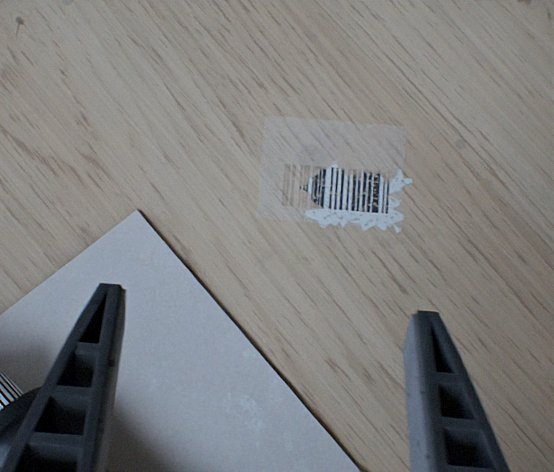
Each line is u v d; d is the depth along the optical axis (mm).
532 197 519
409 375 264
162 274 505
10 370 493
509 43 541
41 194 518
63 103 530
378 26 543
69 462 233
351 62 537
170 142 525
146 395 490
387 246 512
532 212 517
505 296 506
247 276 508
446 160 524
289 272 508
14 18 542
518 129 528
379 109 531
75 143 525
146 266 506
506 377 496
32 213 515
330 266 509
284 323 502
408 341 269
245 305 504
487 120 530
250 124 528
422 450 242
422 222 515
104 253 507
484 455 242
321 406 492
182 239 512
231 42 540
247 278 508
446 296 506
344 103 531
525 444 488
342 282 507
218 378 492
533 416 491
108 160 523
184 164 522
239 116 529
